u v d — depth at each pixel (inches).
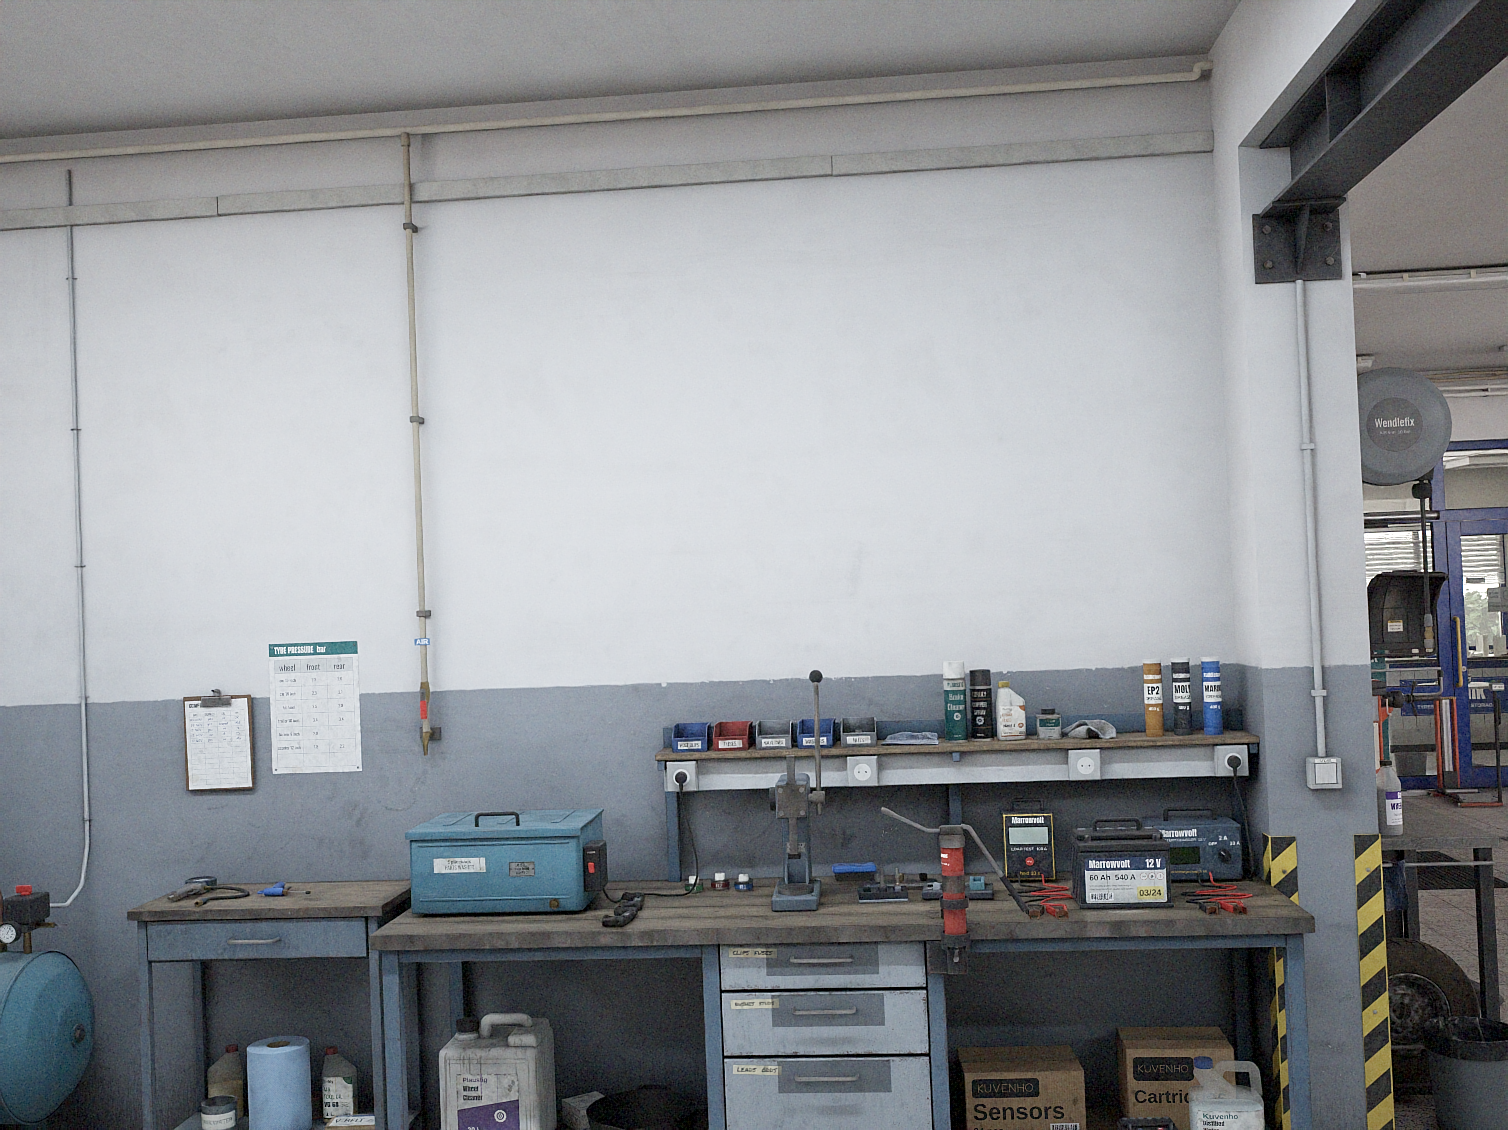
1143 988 176.24
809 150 181.58
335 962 185.25
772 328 181.62
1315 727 163.51
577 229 184.04
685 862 181.47
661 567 182.36
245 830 186.59
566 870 162.48
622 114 181.45
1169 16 165.24
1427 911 298.10
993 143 179.56
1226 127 170.01
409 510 185.38
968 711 178.67
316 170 187.23
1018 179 179.21
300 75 172.76
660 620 182.26
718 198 182.50
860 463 180.36
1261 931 148.29
